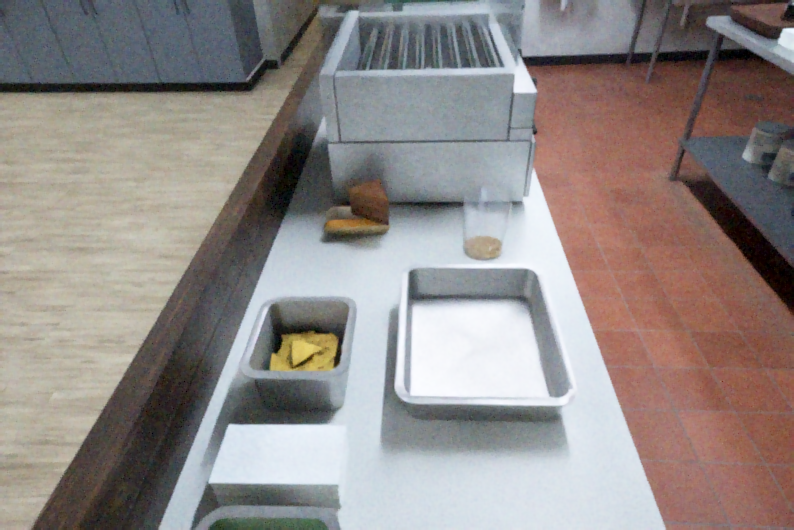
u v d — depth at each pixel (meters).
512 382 0.849
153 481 0.665
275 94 4.629
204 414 0.814
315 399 0.795
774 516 1.587
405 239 1.183
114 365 2.141
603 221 2.865
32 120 4.273
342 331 0.910
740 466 1.713
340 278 1.078
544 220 1.227
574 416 0.796
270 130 1.298
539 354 0.895
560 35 4.863
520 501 0.694
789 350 2.097
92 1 4.255
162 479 0.687
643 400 1.923
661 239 2.715
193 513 0.697
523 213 1.255
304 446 0.701
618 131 3.783
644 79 4.614
